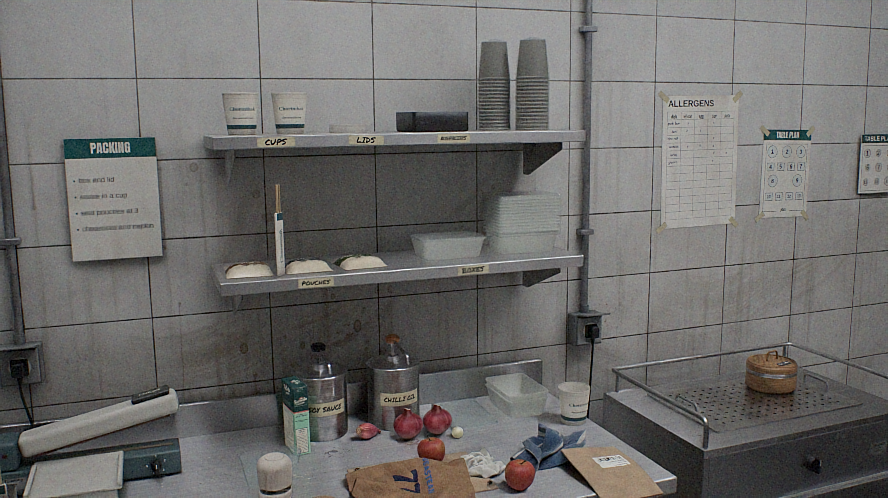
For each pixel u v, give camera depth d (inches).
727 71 100.43
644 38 95.42
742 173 103.55
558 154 93.48
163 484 70.79
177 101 77.68
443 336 91.53
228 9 78.14
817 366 113.37
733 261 105.08
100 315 77.93
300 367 82.39
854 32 107.11
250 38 79.29
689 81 98.58
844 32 106.48
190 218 79.71
